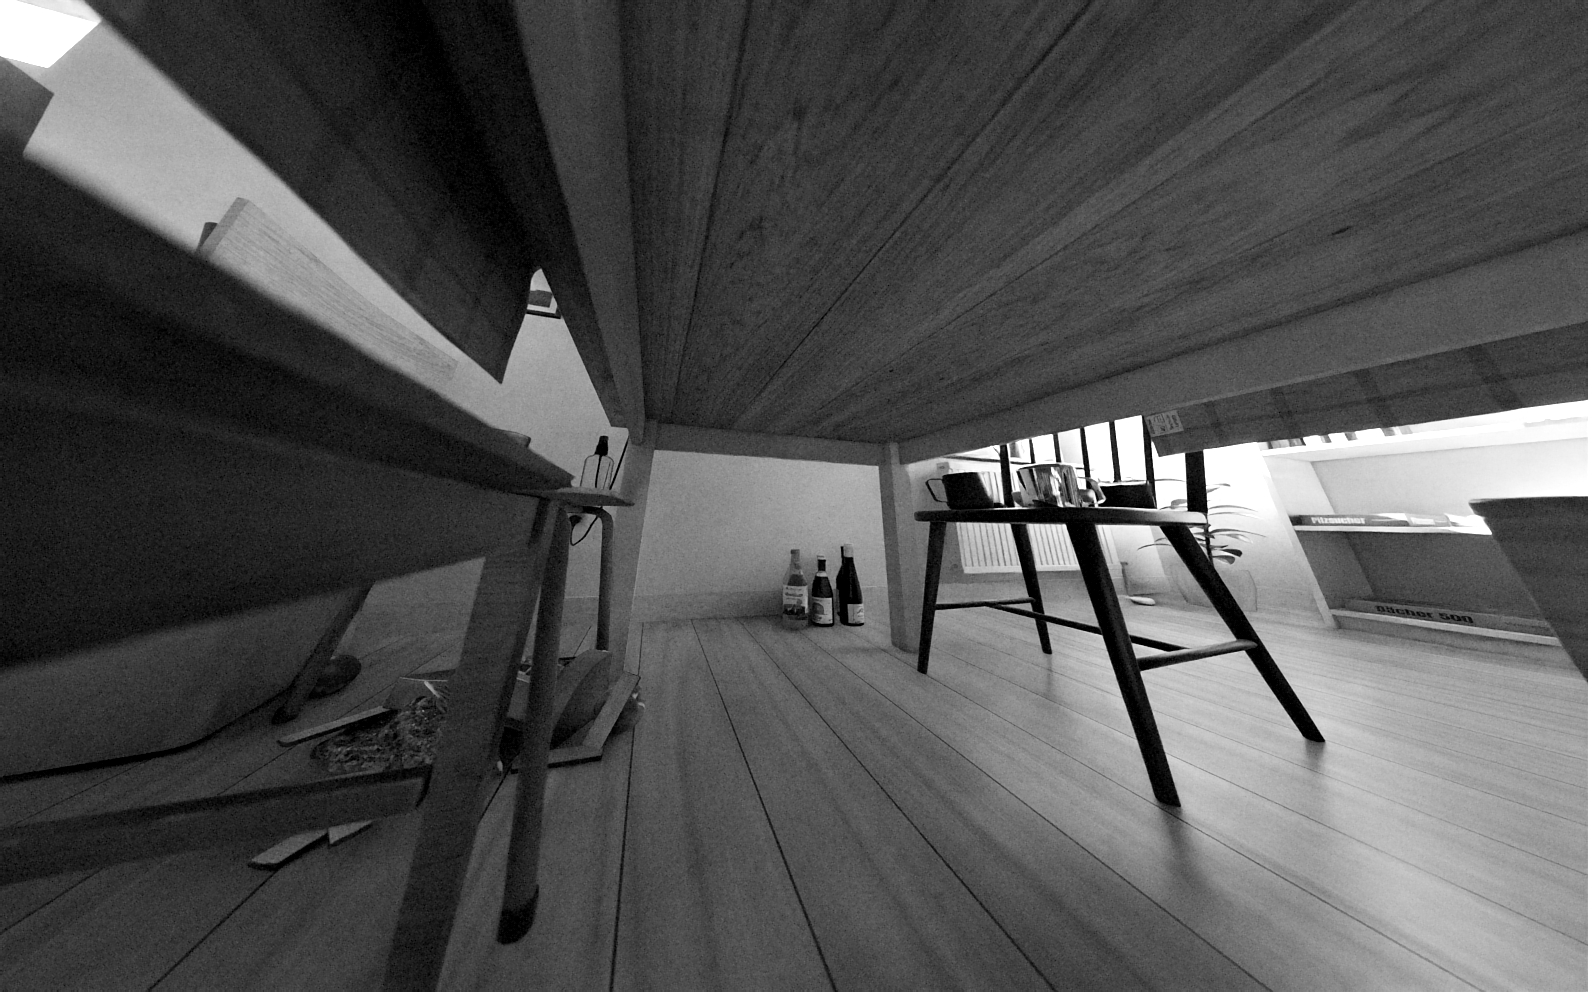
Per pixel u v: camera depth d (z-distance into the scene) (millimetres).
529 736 298
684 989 232
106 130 1044
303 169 136
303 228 1119
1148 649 910
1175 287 346
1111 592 494
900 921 275
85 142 1020
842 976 241
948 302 377
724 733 512
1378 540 1273
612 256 230
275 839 332
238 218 357
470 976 236
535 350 1216
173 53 99
